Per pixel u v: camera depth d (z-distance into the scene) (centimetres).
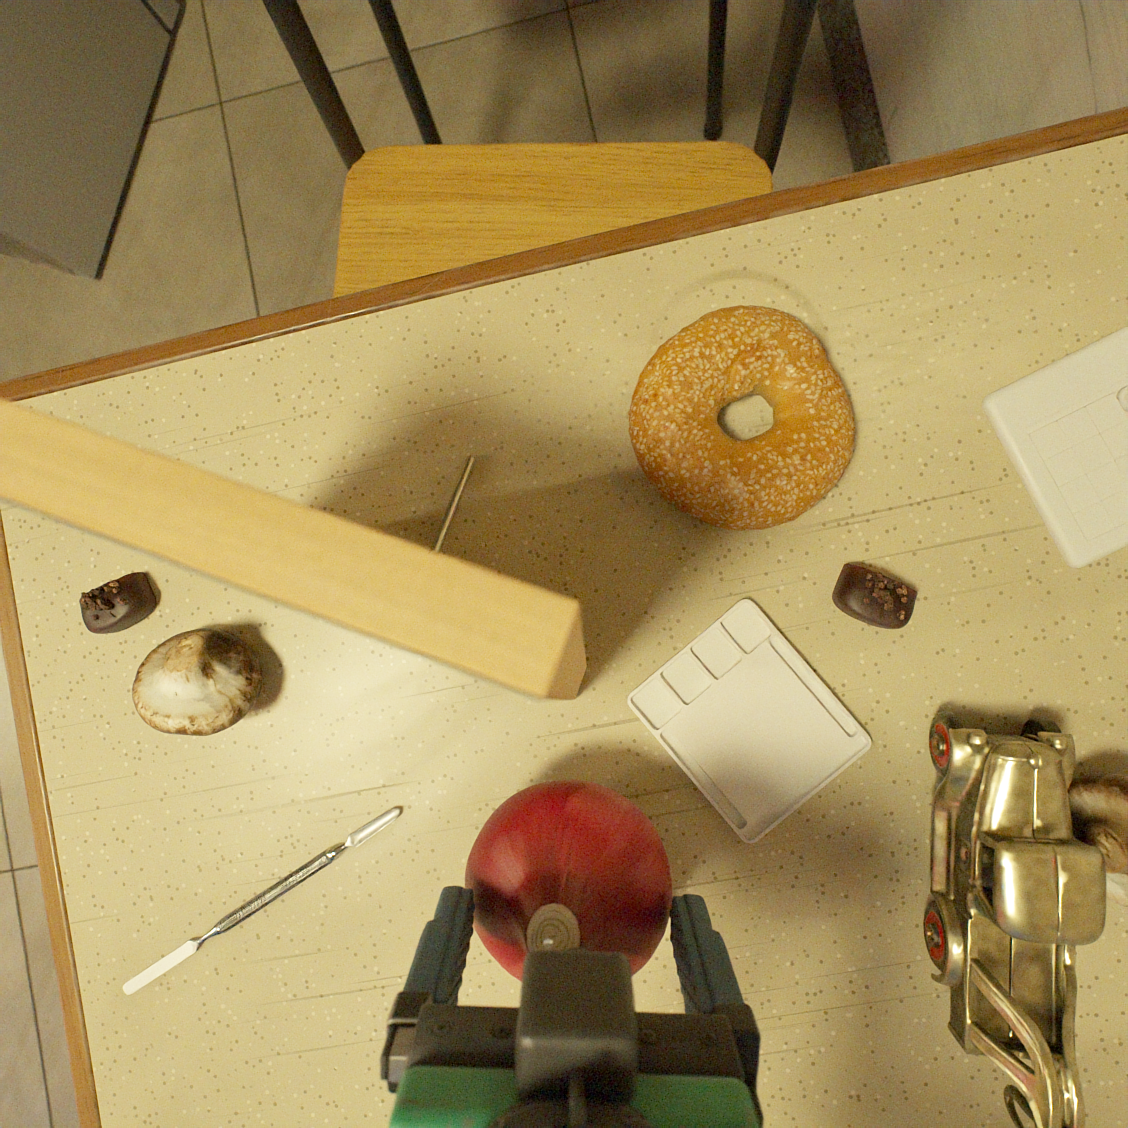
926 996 28.9
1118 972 28.3
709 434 27.9
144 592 31.7
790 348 27.8
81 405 33.0
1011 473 29.1
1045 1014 25.9
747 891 29.7
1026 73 64.9
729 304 30.4
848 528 29.7
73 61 98.6
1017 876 23.6
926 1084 28.8
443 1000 19.3
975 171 29.6
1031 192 29.4
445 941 21.6
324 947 31.2
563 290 31.0
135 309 113.4
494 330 31.3
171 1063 31.7
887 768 29.3
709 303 30.5
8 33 89.7
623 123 107.1
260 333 32.3
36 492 11.5
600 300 30.9
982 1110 28.6
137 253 113.7
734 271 30.4
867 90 94.2
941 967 27.0
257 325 32.3
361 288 63.0
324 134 111.3
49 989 111.7
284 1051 31.3
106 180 109.1
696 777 29.8
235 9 113.3
